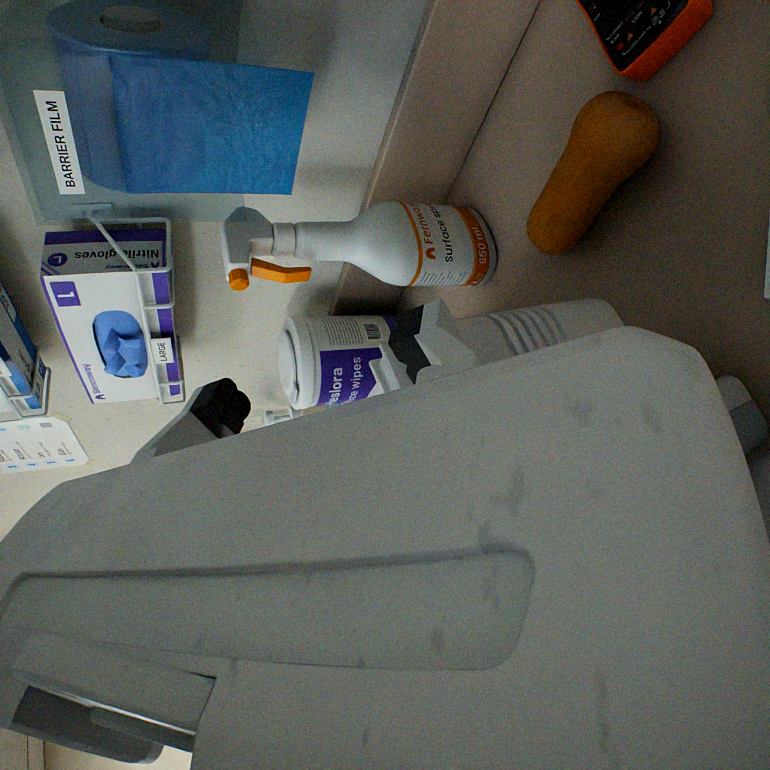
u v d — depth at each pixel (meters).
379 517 0.069
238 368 0.753
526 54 0.383
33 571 0.112
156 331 0.492
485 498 0.062
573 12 0.327
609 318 0.229
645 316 0.313
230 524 0.085
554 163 0.375
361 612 0.061
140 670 0.058
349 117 0.433
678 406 0.056
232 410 0.166
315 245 0.411
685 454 0.051
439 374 0.100
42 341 0.563
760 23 0.212
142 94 0.252
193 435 0.159
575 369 0.070
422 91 0.408
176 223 0.481
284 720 0.050
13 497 0.915
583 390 0.066
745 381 0.250
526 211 0.416
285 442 0.095
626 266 0.323
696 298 0.275
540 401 0.069
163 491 0.106
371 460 0.079
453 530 0.060
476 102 0.432
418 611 0.057
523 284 0.433
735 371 0.256
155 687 0.057
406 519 0.066
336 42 0.365
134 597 0.086
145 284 0.431
